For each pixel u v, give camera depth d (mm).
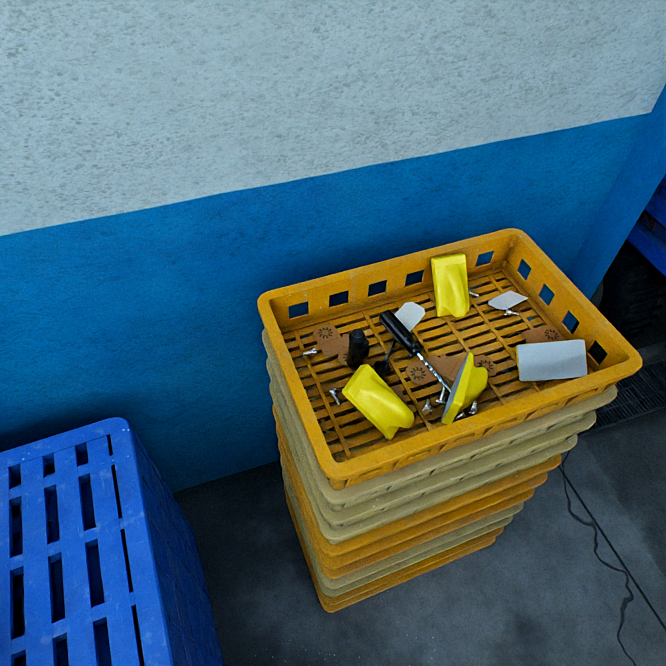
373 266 1033
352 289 1043
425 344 1033
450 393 945
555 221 1385
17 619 1182
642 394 2130
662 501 1836
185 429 1549
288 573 1669
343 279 1009
